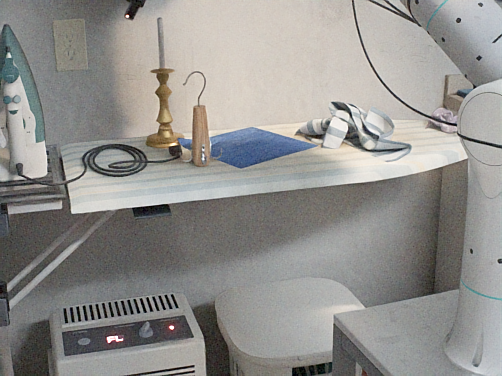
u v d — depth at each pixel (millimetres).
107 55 1824
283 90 1963
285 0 1890
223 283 2093
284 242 2100
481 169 1083
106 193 1483
